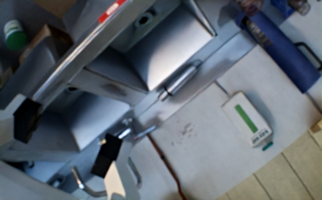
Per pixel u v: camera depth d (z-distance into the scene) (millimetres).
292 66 984
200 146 1133
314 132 887
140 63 1192
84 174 1354
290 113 995
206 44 1086
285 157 972
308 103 968
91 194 826
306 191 899
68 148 1195
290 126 984
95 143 1264
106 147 126
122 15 705
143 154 1243
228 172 1057
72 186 1375
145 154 1238
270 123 1024
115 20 706
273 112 1027
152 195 1180
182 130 1184
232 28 1090
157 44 1174
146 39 1205
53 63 855
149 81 1153
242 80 1111
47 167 1324
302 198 899
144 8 728
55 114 1291
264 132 935
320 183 879
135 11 719
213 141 1113
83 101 1295
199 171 1112
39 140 1063
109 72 919
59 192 90
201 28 1097
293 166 948
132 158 1264
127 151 130
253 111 969
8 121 114
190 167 1133
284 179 952
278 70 1050
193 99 1191
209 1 857
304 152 939
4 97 958
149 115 1257
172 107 1214
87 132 1246
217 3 890
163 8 1136
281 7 1003
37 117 130
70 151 1194
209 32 1073
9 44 1219
